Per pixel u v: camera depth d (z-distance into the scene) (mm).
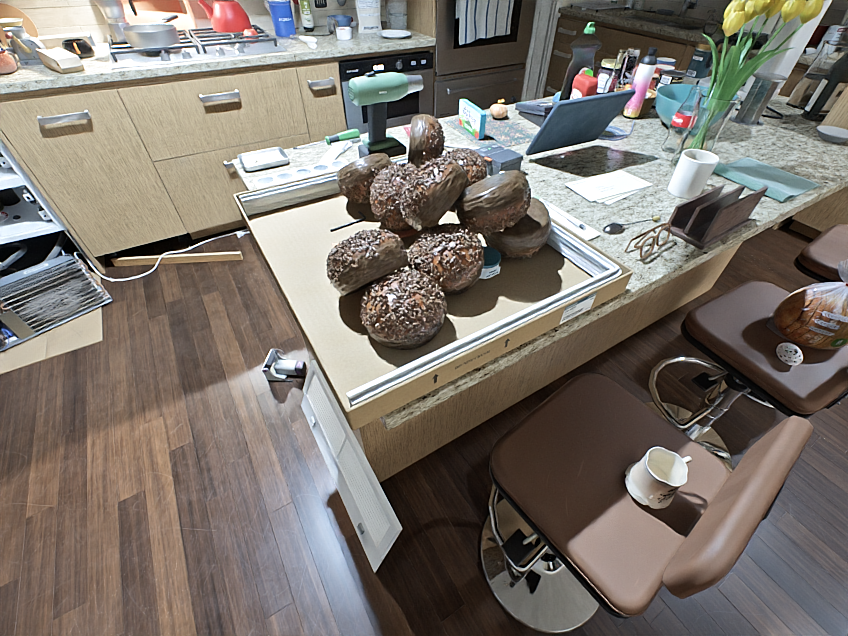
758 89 1331
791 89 2293
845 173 1118
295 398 1611
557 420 841
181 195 2117
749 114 1376
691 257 813
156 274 2148
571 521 698
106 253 2094
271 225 857
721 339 1014
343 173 841
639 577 640
